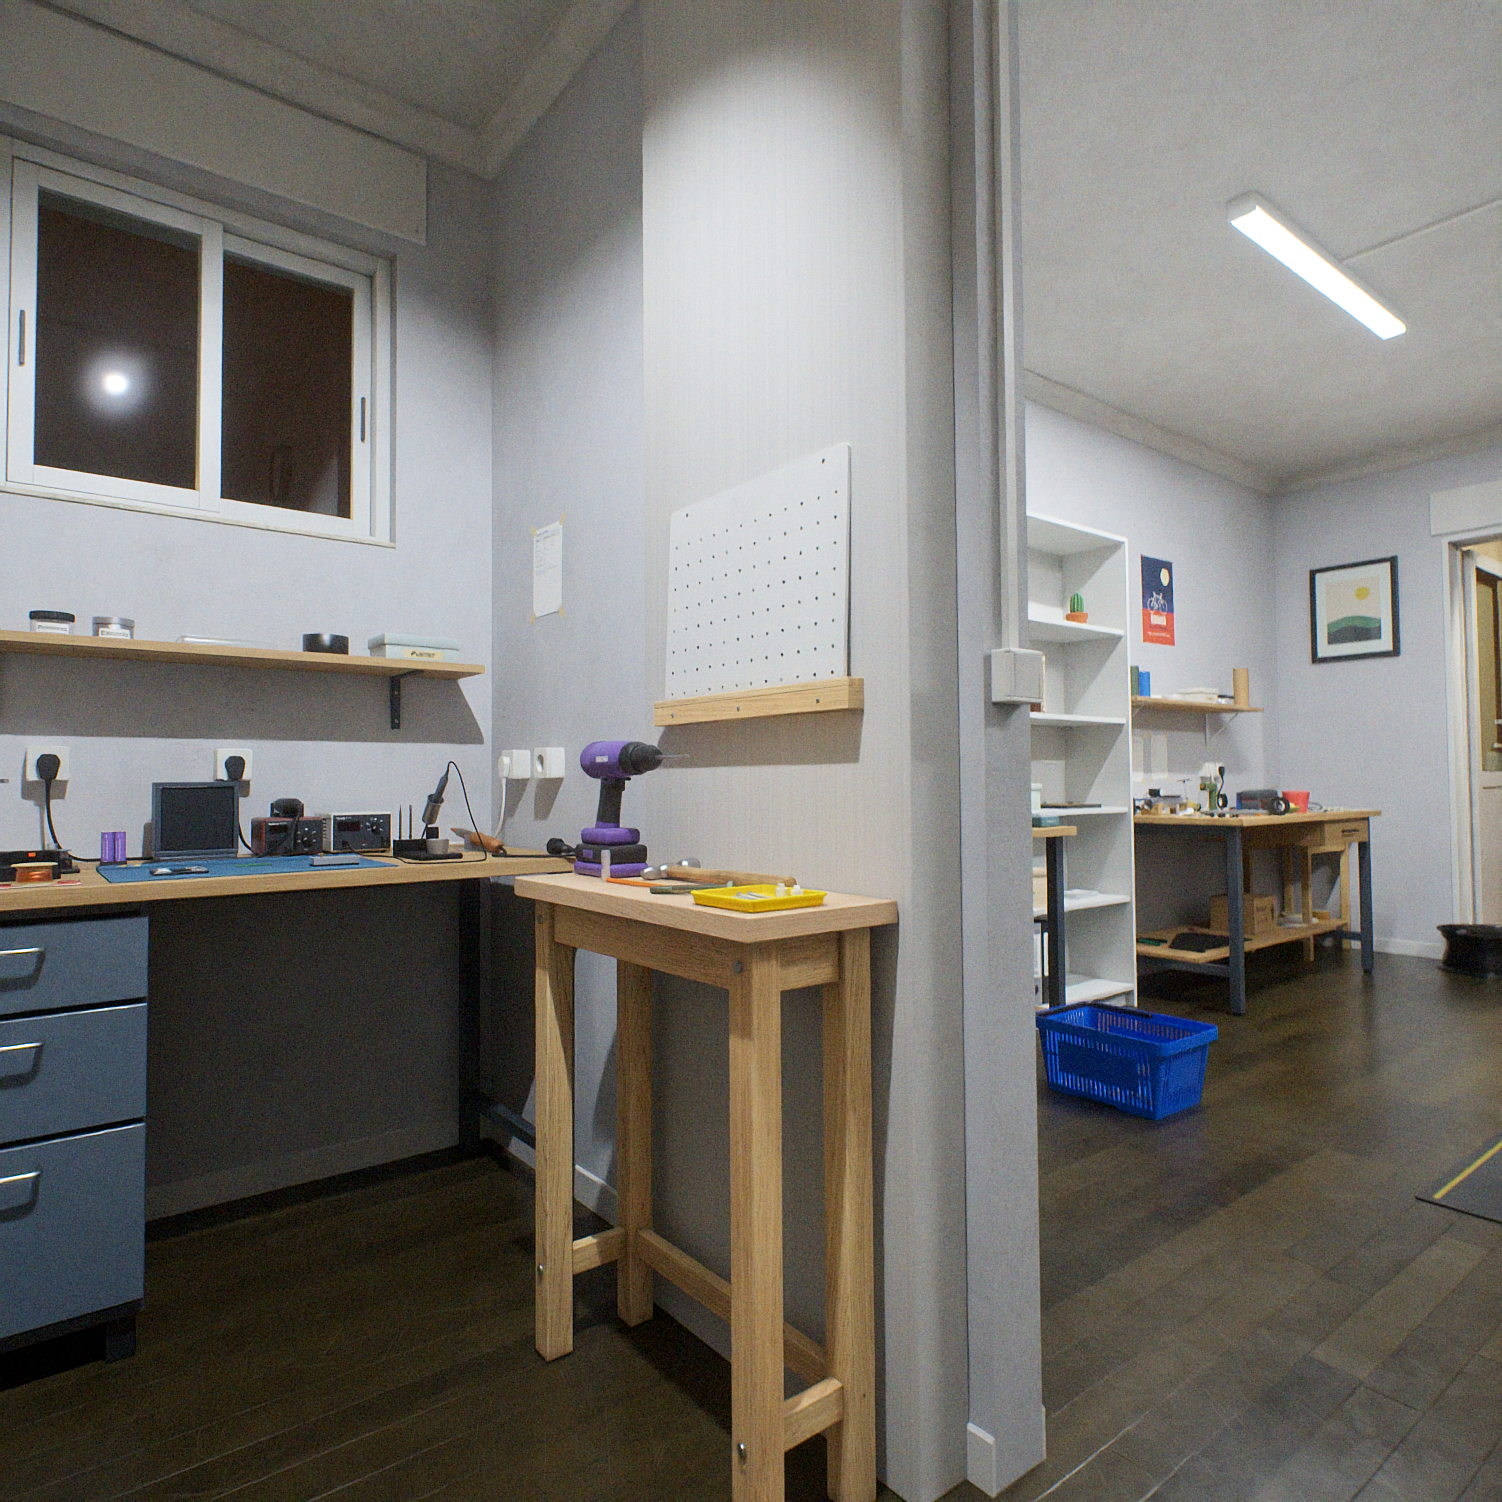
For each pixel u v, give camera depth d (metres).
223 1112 2.096
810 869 1.361
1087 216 2.849
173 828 1.926
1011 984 1.265
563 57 2.168
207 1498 1.218
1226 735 5.024
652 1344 1.545
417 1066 2.360
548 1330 1.496
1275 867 5.334
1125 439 4.493
